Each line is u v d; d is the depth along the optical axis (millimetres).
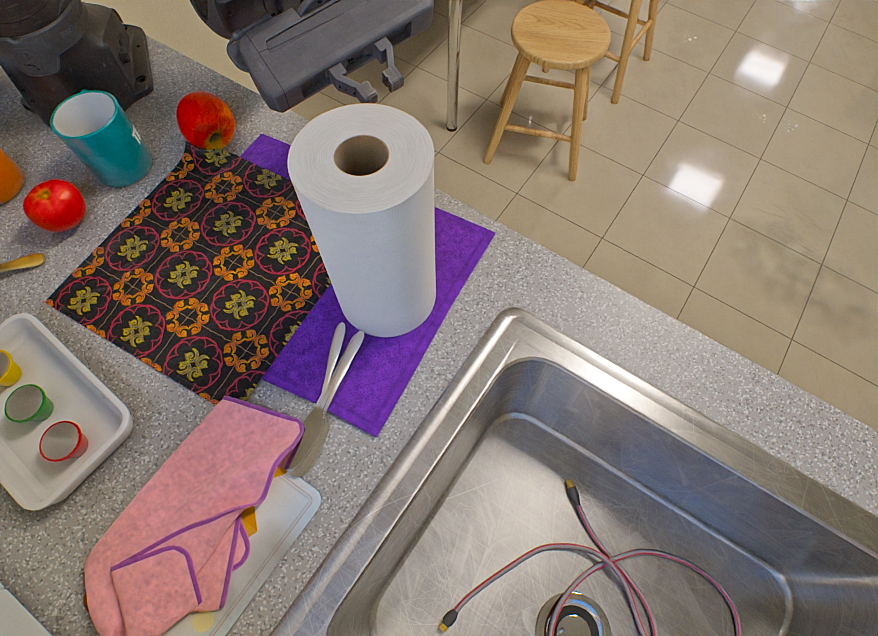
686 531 659
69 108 618
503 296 609
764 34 2194
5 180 641
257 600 472
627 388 560
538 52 1461
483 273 621
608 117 1966
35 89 660
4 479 485
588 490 679
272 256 621
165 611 442
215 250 625
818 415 551
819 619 574
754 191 1824
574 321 596
